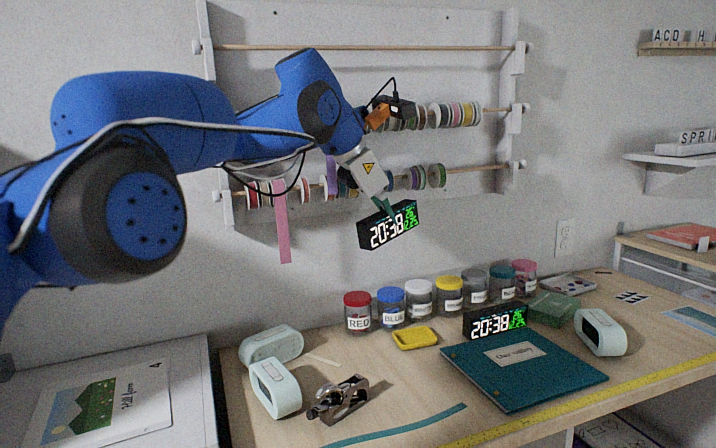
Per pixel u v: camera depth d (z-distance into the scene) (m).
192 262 0.970
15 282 0.336
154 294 0.958
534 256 1.324
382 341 1.039
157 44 0.847
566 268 1.384
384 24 0.979
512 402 0.794
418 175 1.033
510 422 0.763
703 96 1.414
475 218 1.212
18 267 0.338
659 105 1.355
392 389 0.865
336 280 1.107
